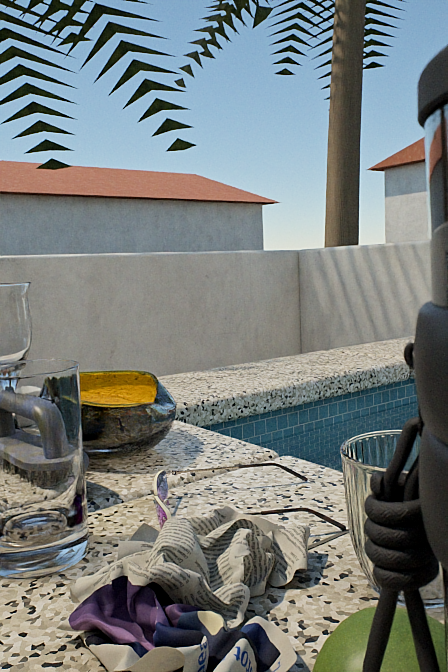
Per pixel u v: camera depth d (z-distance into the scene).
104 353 1.702
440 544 0.124
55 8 4.237
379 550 0.165
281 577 0.386
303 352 2.141
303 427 1.101
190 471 0.548
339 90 5.905
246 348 2.008
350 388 1.133
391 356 1.294
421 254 1.728
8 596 0.384
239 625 0.343
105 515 0.506
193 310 1.873
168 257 1.808
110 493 0.556
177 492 0.552
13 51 4.257
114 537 0.463
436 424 0.122
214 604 0.334
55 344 1.615
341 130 5.925
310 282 2.081
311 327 2.098
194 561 0.353
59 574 0.410
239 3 3.498
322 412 1.128
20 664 0.316
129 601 0.316
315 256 2.051
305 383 1.064
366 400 1.201
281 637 0.315
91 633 0.329
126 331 1.739
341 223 6.013
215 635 0.298
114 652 0.295
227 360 1.964
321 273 2.037
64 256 1.618
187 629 0.306
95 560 0.427
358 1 5.805
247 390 0.997
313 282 2.070
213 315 1.920
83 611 0.326
